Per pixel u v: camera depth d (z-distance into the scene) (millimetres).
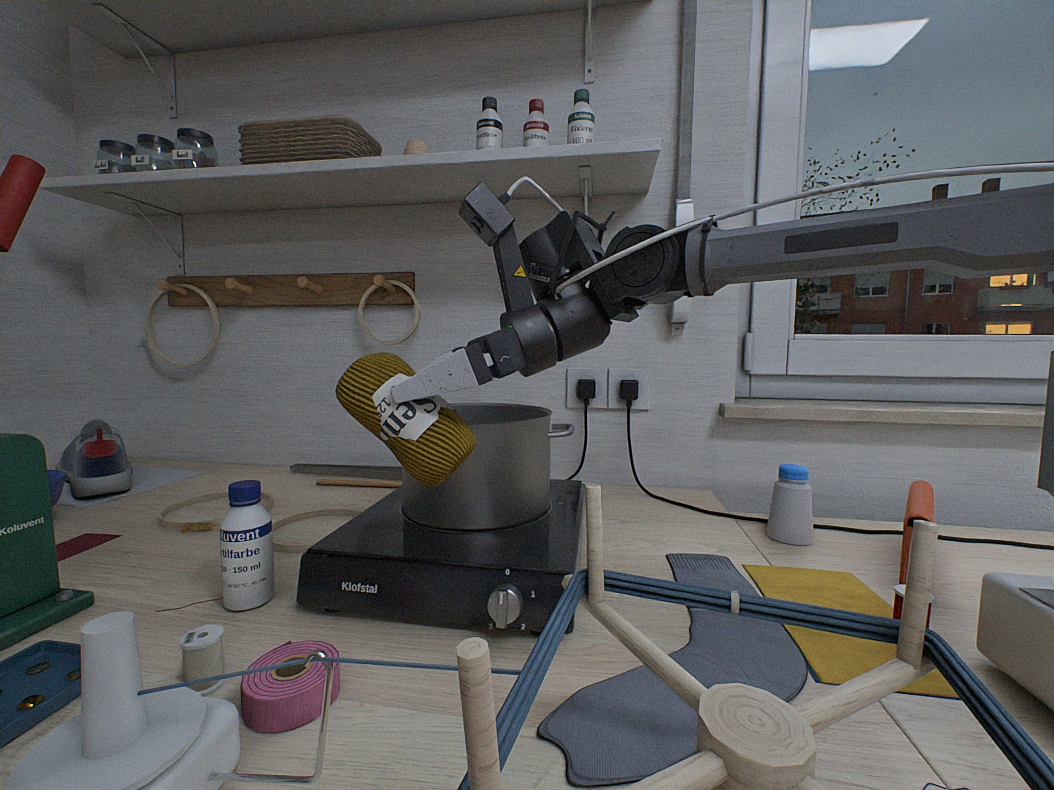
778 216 976
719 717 191
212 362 1112
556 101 934
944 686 383
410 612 459
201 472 1026
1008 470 854
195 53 1056
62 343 1107
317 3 903
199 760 267
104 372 1165
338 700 364
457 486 536
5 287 999
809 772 174
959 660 220
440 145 980
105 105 1105
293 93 1025
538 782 296
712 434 935
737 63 875
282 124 850
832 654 423
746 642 434
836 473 903
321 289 1030
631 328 945
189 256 1099
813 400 998
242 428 1113
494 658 415
